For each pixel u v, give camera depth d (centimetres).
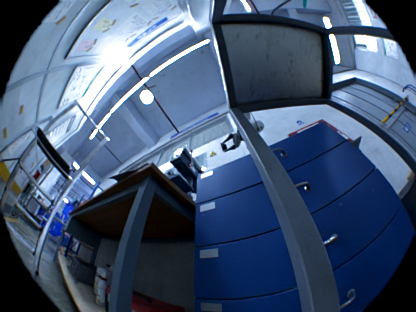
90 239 85.5
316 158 31.1
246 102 39.2
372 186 14.1
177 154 91.2
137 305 17.8
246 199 34.6
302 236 7.7
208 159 150.5
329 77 28.5
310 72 30.7
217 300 15.9
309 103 36.0
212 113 277.6
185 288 51.9
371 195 13.2
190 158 101.8
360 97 96.5
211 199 40.8
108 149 355.8
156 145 308.9
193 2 59.6
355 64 124.9
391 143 9.5
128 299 10.5
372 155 45.5
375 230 7.8
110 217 66.2
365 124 19.0
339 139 29.6
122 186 43.1
